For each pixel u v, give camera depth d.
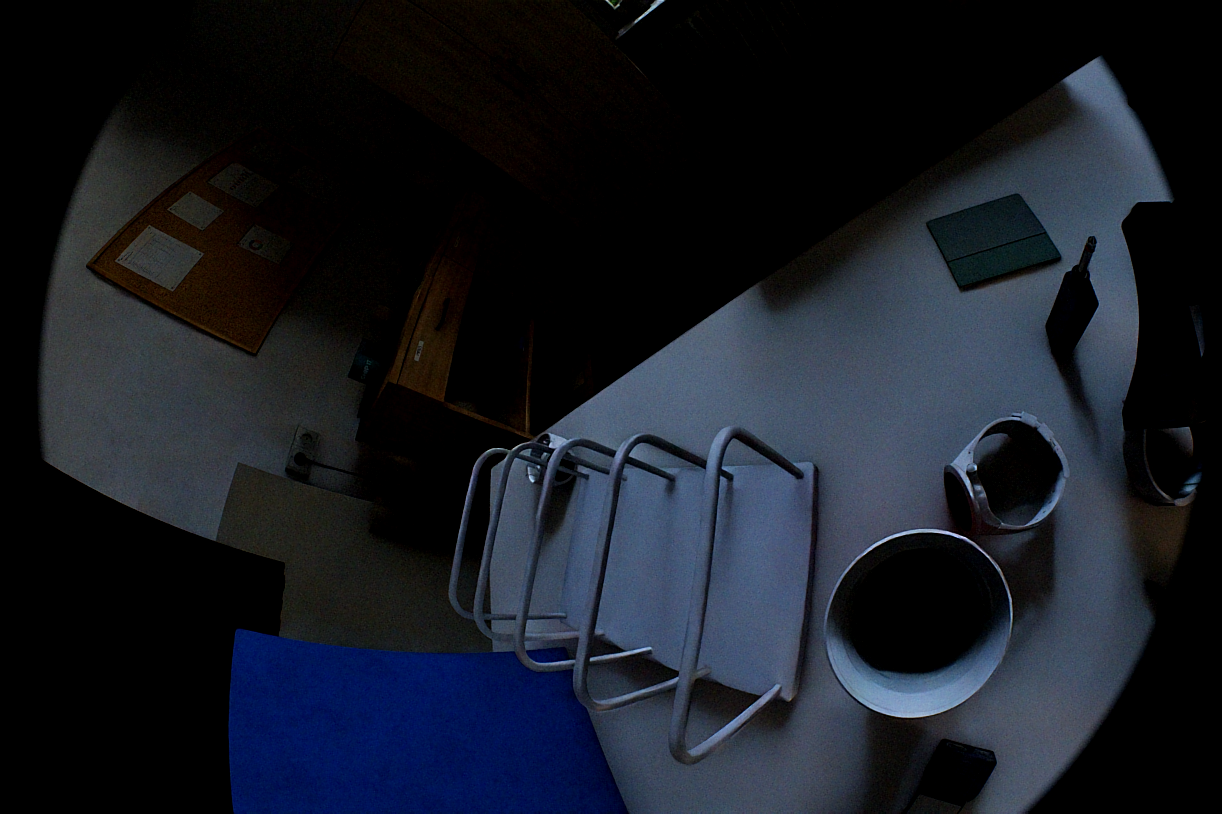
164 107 0.535
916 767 0.107
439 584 0.988
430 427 1.031
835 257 0.295
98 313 0.369
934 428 0.195
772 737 0.179
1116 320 0.103
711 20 1.229
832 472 0.239
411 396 0.896
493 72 1.147
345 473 0.964
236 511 0.631
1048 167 0.148
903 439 0.209
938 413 0.196
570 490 0.431
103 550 0.175
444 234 1.245
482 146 1.420
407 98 1.143
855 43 1.286
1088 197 0.119
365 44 0.883
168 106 0.553
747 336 0.338
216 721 0.212
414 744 0.167
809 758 0.154
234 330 0.789
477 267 1.311
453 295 1.147
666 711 0.240
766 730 0.184
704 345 0.372
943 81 0.208
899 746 0.122
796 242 0.343
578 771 0.222
